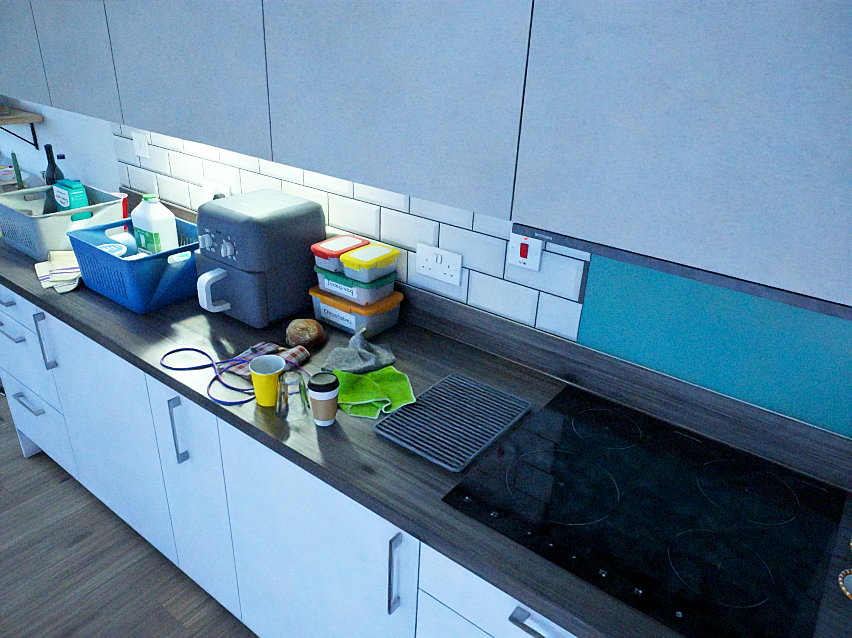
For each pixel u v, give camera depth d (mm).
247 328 1728
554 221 1010
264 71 1300
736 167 824
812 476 1260
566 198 984
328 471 1216
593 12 869
